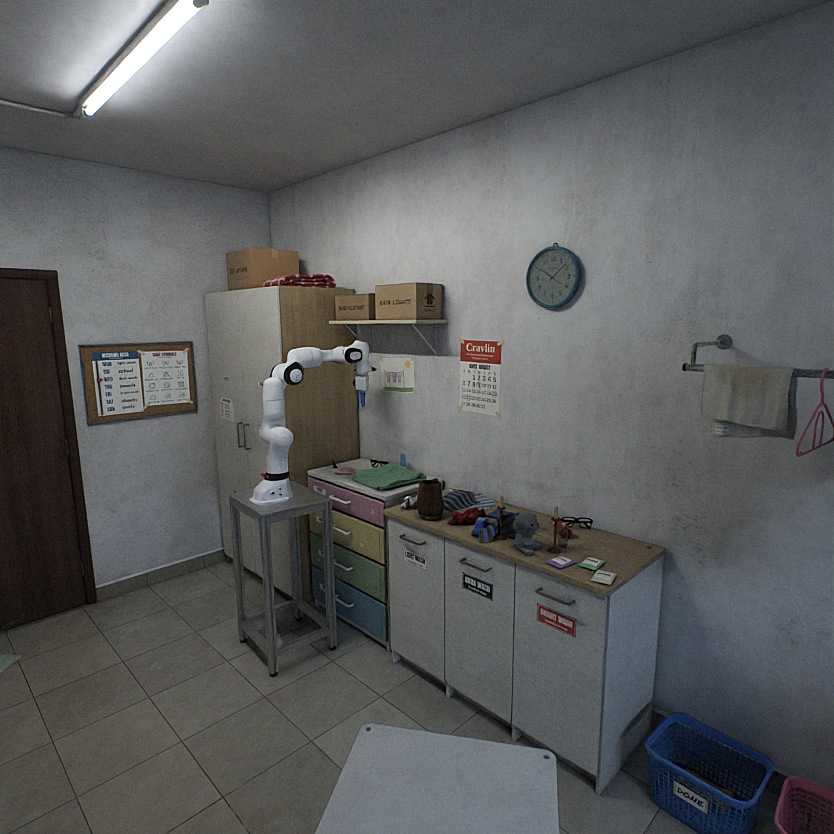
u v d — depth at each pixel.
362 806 1.039
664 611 2.298
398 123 2.665
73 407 3.324
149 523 3.739
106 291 3.387
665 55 2.004
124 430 3.556
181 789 2.116
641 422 2.263
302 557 3.432
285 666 2.869
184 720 2.485
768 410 1.660
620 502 2.376
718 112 1.921
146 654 2.984
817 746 1.957
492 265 2.698
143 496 3.690
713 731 2.091
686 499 2.173
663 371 2.173
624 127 2.158
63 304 3.236
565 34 1.851
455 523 2.533
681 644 2.264
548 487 2.632
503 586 2.252
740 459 2.015
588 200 2.302
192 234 3.711
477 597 2.366
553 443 2.580
